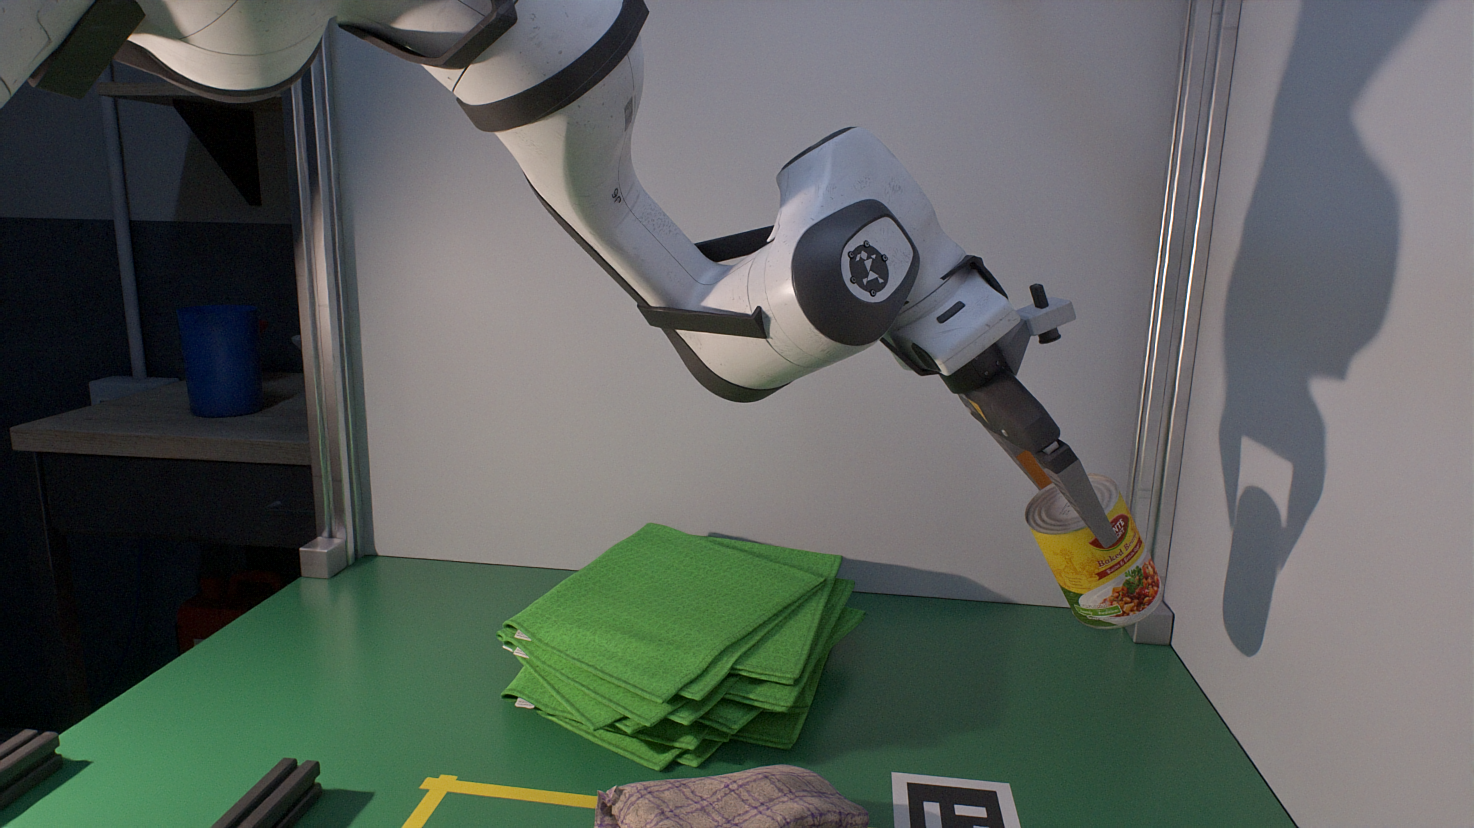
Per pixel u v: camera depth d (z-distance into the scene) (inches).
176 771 28.46
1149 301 38.18
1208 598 34.45
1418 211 22.61
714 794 23.71
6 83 16.76
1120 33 36.32
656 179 40.05
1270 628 29.32
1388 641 22.95
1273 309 30.26
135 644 76.82
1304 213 28.47
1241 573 31.68
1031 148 37.67
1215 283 35.32
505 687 33.76
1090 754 30.37
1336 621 25.42
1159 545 38.80
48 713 79.20
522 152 22.29
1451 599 20.65
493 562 45.08
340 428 43.10
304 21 18.64
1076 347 39.09
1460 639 20.28
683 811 22.91
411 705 32.43
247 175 65.82
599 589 34.97
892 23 37.40
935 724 31.94
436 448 44.21
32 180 69.02
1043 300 27.47
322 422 43.33
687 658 30.60
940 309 25.86
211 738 30.22
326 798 27.34
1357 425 24.86
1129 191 37.50
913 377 40.32
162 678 33.88
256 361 56.47
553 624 32.08
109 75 65.86
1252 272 32.03
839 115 38.43
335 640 37.05
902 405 40.65
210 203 67.99
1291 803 27.41
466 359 43.03
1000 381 26.79
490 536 44.80
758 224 39.85
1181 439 37.76
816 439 41.51
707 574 36.38
